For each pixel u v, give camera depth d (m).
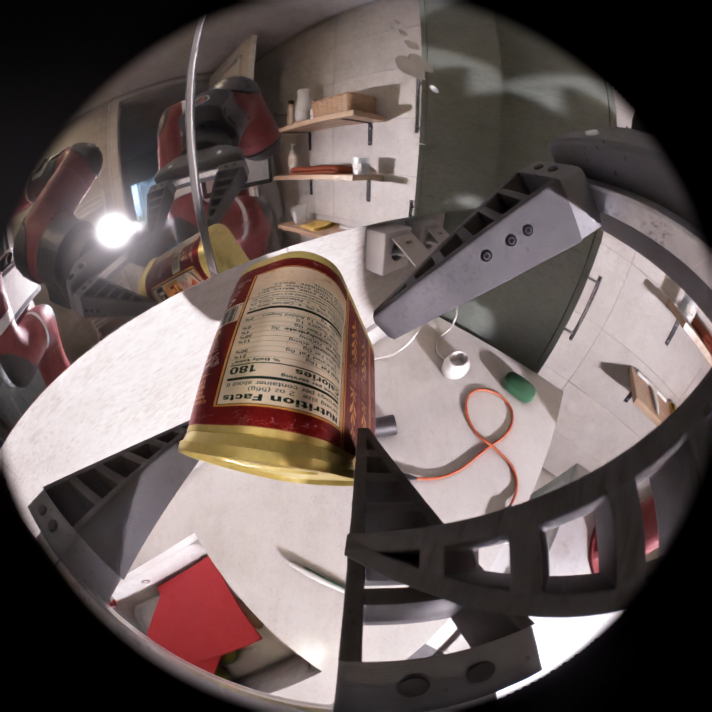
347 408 0.089
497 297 0.584
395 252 0.421
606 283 0.553
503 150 0.357
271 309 0.079
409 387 0.510
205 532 0.277
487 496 0.335
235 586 0.221
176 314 0.244
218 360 0.074
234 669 0.131
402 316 0.081
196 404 0.069
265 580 0.238
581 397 0.811
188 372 0.292
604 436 0.745
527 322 0.549
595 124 0.142
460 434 0.427
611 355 0.632
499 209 0.070
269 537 0.291
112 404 0.209
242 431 0.058
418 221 0.464
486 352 0.591
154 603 0.203
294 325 0.077
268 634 0.236
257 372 0.067
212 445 0.055
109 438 0.214
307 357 0.074
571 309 0.438
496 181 0.419
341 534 0.303
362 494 0.055
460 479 0.363
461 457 0.393
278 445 0.057
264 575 0.244
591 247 0.331
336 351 0.087
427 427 0.441
